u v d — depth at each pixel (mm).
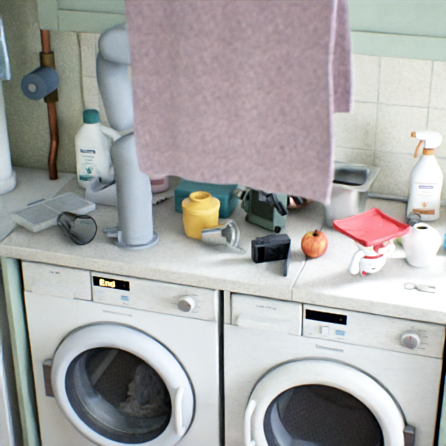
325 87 1014
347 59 1025
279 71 1025
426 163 2737
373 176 2730
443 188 2884
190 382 2785
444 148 2830
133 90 1088
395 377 2556
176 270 2561
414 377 2538
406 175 2903
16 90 3201
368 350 2545
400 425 2580
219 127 1067
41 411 3005
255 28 1001
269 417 2711
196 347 2714
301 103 1039
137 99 1090
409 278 2512
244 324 2584
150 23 1045
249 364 2683
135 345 2720
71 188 3039
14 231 2773
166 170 1125
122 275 2689
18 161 3321
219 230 2629
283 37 1008
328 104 1016
